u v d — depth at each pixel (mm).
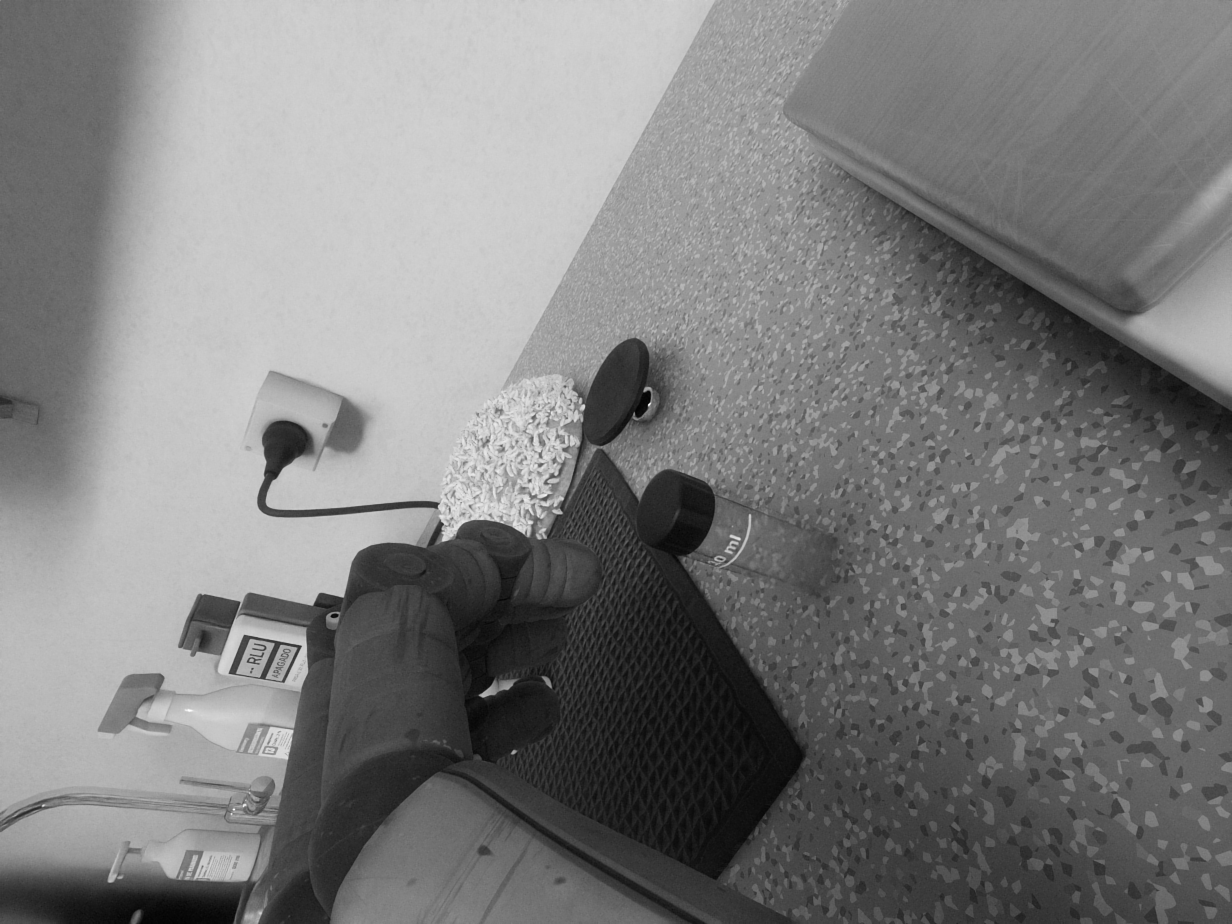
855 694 193
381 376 690
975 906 147
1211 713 124
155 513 754
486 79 537
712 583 270
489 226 611
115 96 506
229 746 807
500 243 623
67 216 551
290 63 510
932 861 159
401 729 62
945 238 221
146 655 898
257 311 627
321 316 640
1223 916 114
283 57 507
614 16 524
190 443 704
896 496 204
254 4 484
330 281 620
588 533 384
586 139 578
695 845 225
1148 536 142
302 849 70
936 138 161
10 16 467
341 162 559
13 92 494
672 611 284
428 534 777
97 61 491
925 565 187
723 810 220
